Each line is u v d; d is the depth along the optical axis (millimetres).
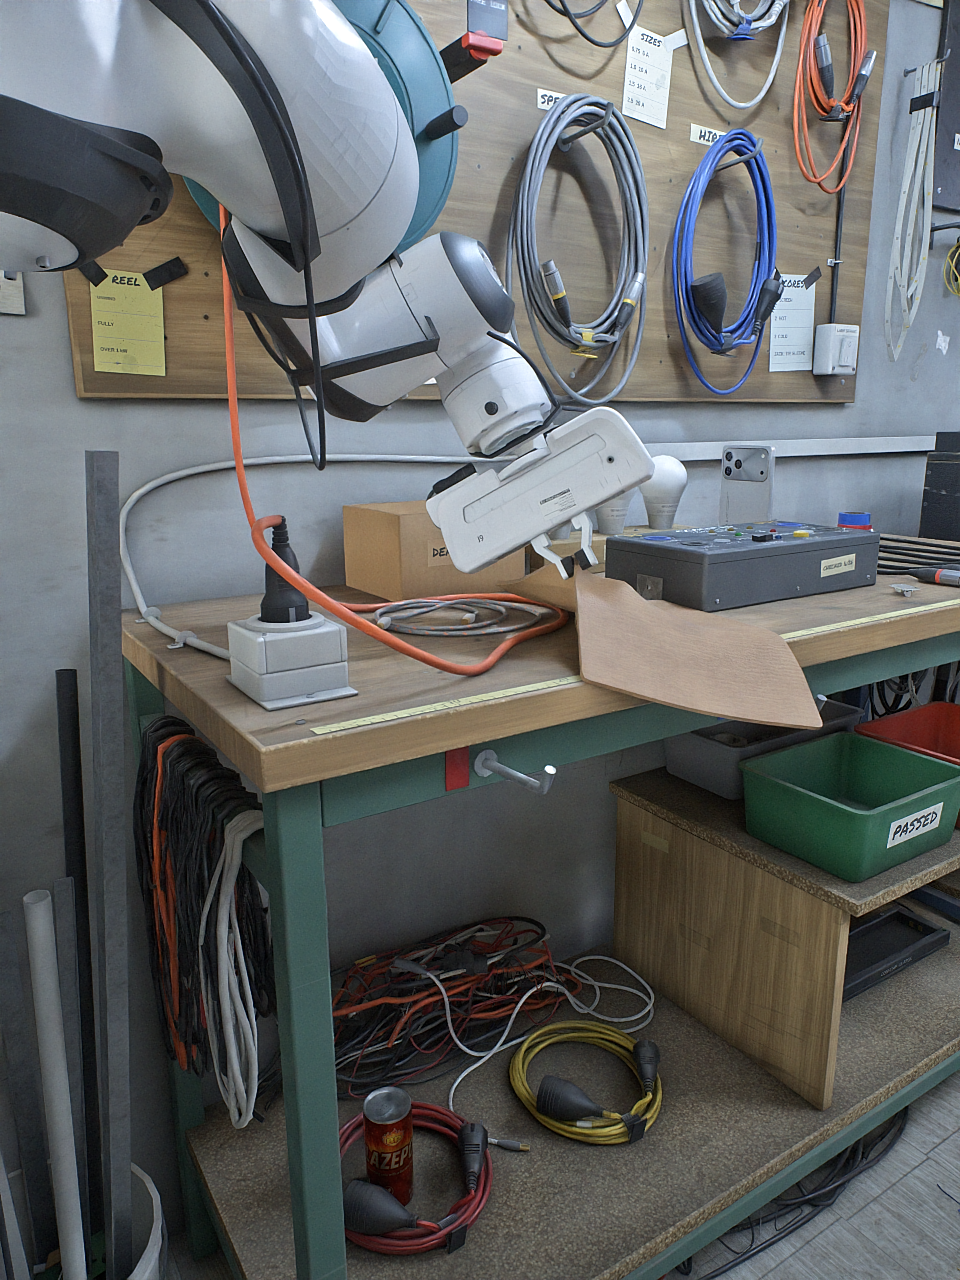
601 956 1445
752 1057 1212
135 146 381
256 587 1073
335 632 663
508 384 777
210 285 960
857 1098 1145
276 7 379
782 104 1354
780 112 1355
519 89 1112
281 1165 1049
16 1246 836
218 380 984
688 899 1277
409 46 890
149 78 381
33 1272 950
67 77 355
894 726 1381
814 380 1517
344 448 1099
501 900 1387
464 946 1226
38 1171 980
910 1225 1192
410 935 1303
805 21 1294
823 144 1418
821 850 1106
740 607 968
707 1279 1113
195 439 1001
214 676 720
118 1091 852
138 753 984
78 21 355
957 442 1523
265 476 1052
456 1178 1029
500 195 1127
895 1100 1168
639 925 1378
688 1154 1060
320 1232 683
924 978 1389
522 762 703
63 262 402
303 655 652
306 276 486
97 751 746
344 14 850
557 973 1291
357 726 599
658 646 748
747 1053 1219
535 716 673
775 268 1411
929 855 1150
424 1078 1186
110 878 795
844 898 1050
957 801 1159
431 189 933
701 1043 1249
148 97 382
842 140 1440
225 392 991
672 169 1266
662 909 1327
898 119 1529
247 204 450
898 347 1606
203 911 731
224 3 375
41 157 352
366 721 608
